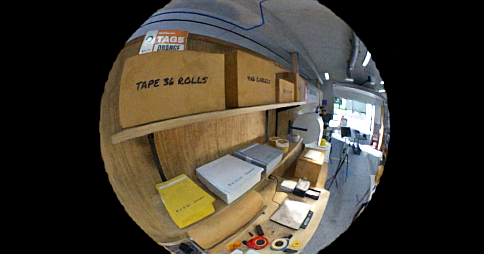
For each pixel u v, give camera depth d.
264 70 0.482
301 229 0.600
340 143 4.176
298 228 0.596
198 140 0.582
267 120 1.029
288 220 0.704
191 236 0.383
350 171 2.204
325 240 0.606
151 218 0.331
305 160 1.366
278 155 0.669
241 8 0.564
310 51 1.827
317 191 0.984
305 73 4.084
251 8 0.599
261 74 0.470
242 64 0.384
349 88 2.858
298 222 0.654
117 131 0.136
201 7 0.462
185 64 0.238
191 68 0.252
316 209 0.775
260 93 0.483
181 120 0.245
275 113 1.152
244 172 0.524
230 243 0.544
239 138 0.813
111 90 0.179
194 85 0.268
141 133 0.174
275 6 0.663
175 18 0.661
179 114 0.255
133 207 0.244
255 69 0.438
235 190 0.409
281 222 0.697
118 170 0.233
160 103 0.217
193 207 0.305
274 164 0.671
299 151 2.208
